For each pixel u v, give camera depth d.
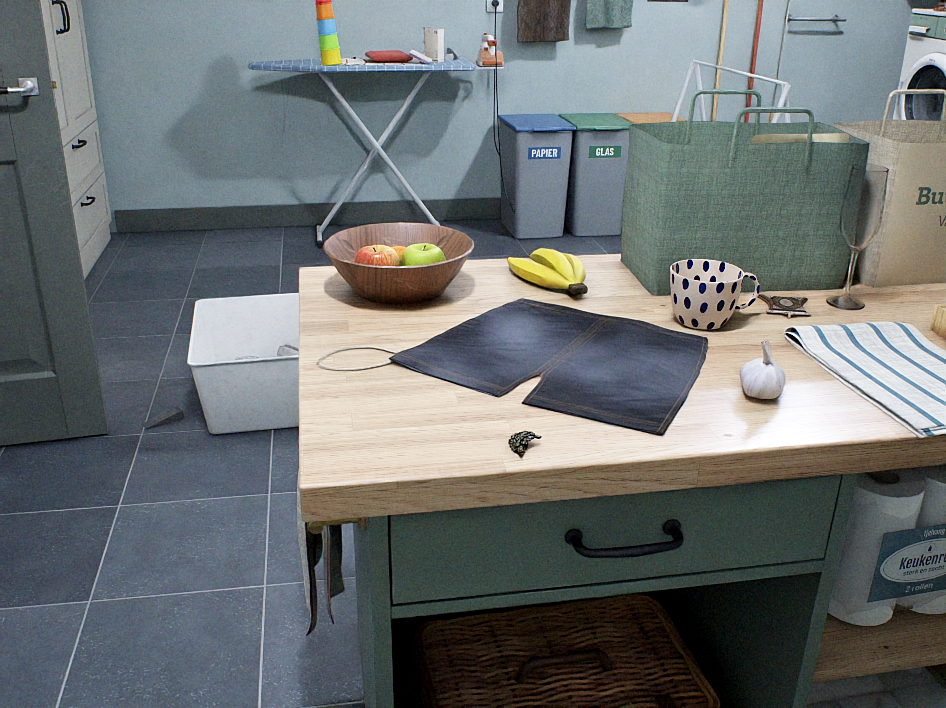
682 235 1.398
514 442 0.985
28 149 2.395
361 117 4.739
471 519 1.014
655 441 1.009
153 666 1.884
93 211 4.288
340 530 1.356
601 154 4.601
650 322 1.333
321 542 1.455
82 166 4.122
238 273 4.176
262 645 1.950
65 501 2.443
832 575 1.147
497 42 4.704
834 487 1.087
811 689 1.458
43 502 2.436
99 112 4.504
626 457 0.976
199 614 2.036
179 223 4.778
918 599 1.323
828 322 1.343
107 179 4.641
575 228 4.765
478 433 1.021
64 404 2.697
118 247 4.520
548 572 1.063
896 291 1.473
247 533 2.324
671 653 1.473
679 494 1.050
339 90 4.665
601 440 1.010
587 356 1.207
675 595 1.644
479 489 0.953
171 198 4.736
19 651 1.914
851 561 1.275
